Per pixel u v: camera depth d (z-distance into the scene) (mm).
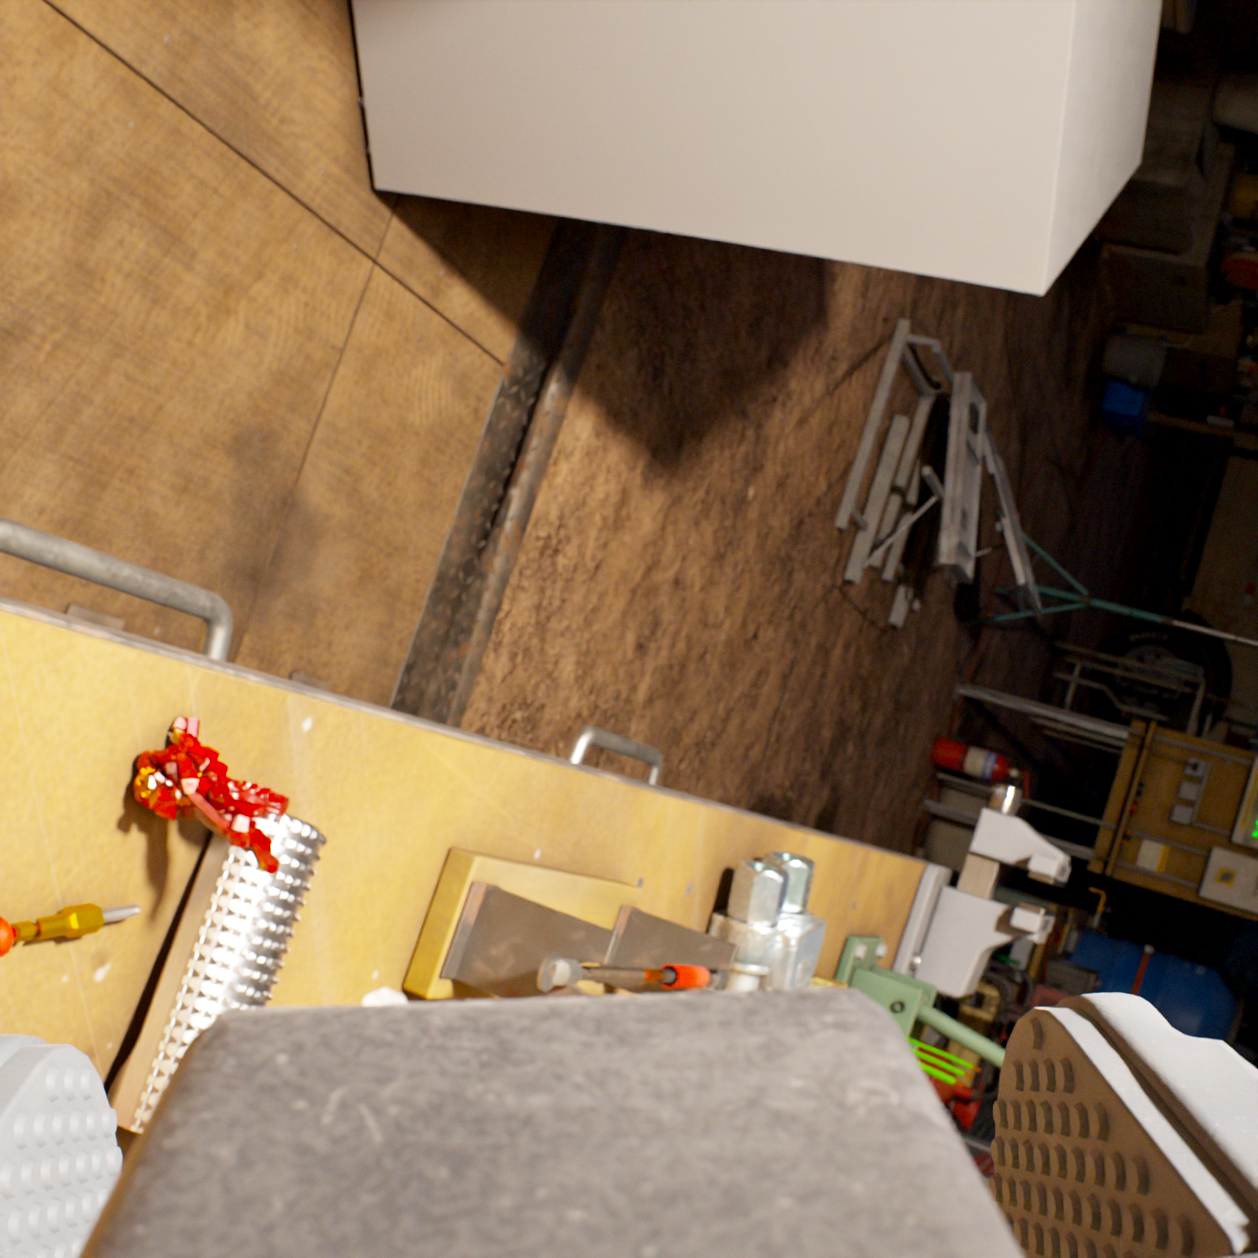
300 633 1963
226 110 1582
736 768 3748
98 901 406
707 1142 52
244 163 1631
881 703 4927
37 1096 119
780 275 3153
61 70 1368
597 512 2670
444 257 2030
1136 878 5641
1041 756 8890
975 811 6225
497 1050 59
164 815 404
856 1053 59
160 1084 416
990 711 6857
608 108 1612
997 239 1485
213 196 1602
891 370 3975
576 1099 55
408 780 542
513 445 2332
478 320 2149
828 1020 62
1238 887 5435
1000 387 5313
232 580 1809
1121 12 1513
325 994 528
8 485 1453
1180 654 9891
